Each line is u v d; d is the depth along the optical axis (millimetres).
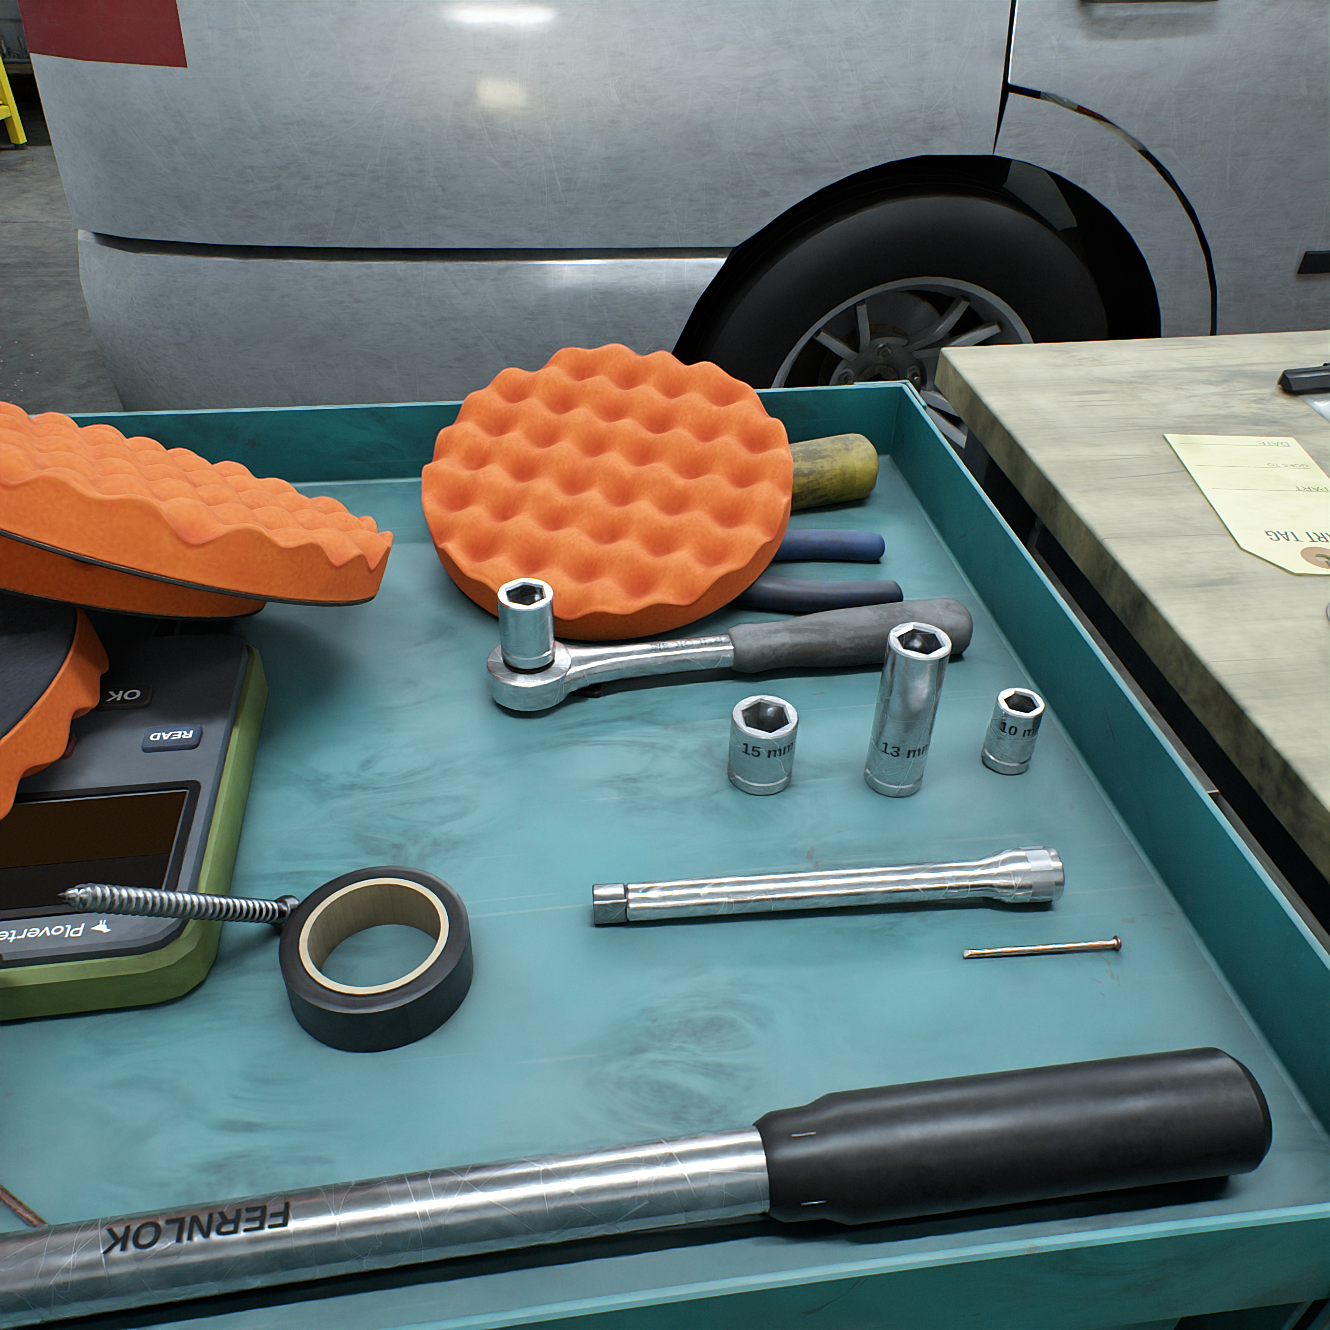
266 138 1435
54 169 3795
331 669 469
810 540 534
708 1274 286
